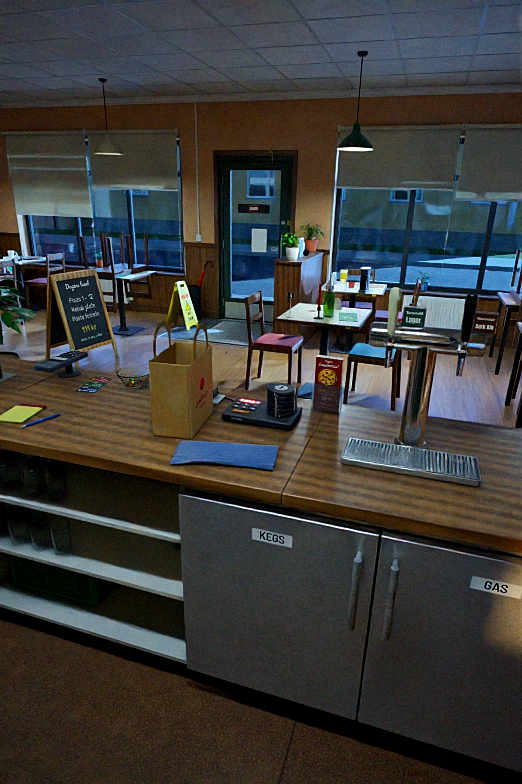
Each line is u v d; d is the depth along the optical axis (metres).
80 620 1.949
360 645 1.479
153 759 1.588
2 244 7.942
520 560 1.250
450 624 1.357
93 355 5.498
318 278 6.330
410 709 1.506
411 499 1.354
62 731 1.664
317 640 1.524
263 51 4.277
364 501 1.339
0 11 3.470
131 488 1.880
